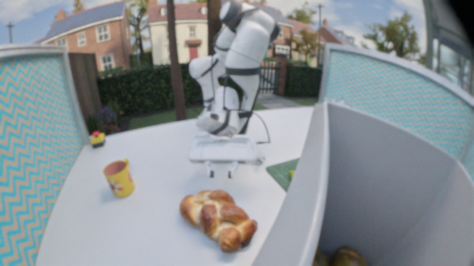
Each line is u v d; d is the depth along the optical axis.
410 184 0.140
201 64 0.678
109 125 2.428
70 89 0.695
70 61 1.702
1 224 0.214
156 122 3.047
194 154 0.497
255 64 0.457
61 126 0.639
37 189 0.412
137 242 0.400
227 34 0.556
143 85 3.263
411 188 0.139
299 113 1.163
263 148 0.756
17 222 0.279
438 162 0.093
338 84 1.059
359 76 0.848
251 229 0.372
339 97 1.090
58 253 0.340
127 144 0.854
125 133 0.984
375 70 0.702
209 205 0.408
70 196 0.536
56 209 0.477
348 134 0.191
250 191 0.540
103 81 2.933
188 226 0.442
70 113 0.739
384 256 0.197
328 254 0.290
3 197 0.246
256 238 0.399
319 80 4.433
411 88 0.478
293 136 0.849
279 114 1.135
